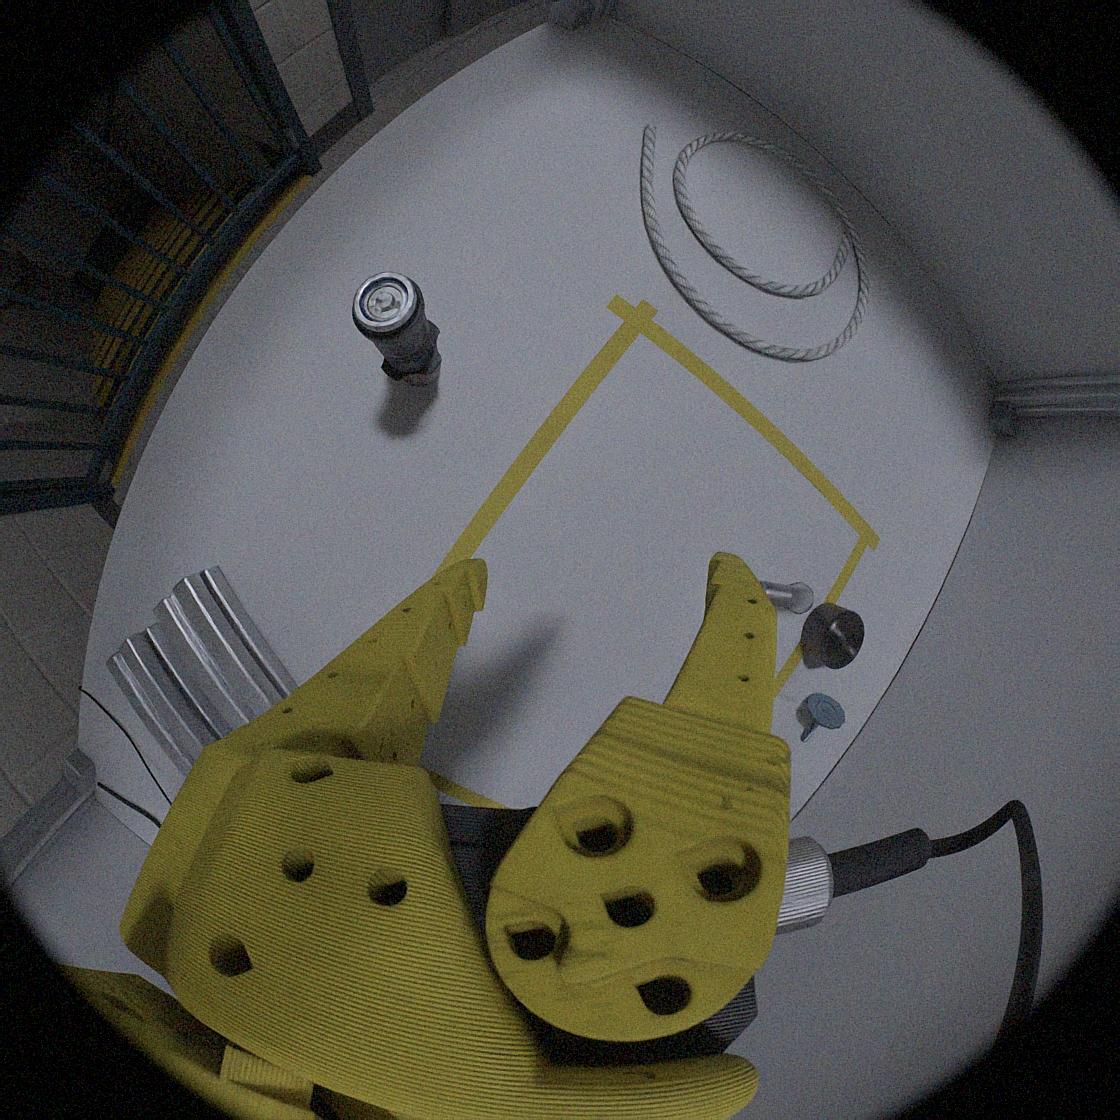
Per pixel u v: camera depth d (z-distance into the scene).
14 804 0.173
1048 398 0.261
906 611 0.342
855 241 0.277
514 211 0.241
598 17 0.206
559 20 0.200
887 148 0.210
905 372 0.308
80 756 0.220
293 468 0.243
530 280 0.250
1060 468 0.251
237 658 0.215
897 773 0.291
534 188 0.240
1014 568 0.276
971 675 0.275
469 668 0.279
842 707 0.343
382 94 0.802
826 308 0.287
